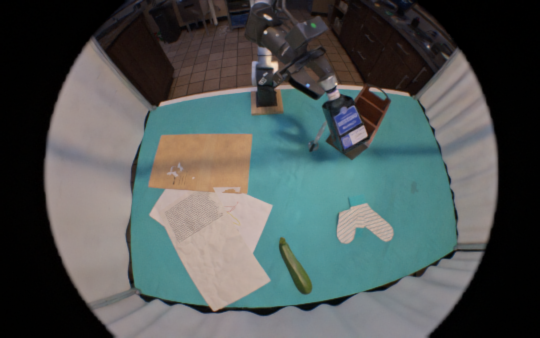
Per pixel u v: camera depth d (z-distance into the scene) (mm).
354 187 541
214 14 1932
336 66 1709
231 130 614
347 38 1595
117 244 434
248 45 1854
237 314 405
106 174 430
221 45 1881
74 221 261
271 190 543
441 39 669
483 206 324
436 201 513
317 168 563
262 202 530
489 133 267
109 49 610
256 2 270
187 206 527
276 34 258
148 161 583
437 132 590
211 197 536
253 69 485
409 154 577
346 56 1786
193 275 459
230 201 532
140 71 1029
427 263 439
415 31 769
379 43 1107
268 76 492
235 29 2028
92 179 357
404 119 631
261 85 524
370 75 1411
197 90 1611
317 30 205
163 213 519
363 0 971
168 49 1960
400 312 260
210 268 468
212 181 549
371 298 375
